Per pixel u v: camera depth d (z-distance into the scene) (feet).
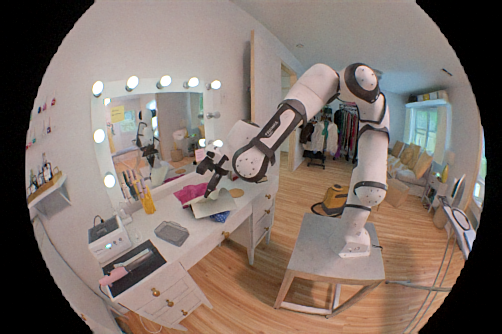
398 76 4.936
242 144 1.473
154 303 0.945
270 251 4.092
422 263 1.643
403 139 9.200
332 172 9.987
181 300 1.357
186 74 2.383
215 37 2.583
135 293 0.758
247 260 3.772
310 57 6.984
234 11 2.622
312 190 7.659
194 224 1.907
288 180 8.926
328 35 3.949
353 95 0.986
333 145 9.490
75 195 0.907
